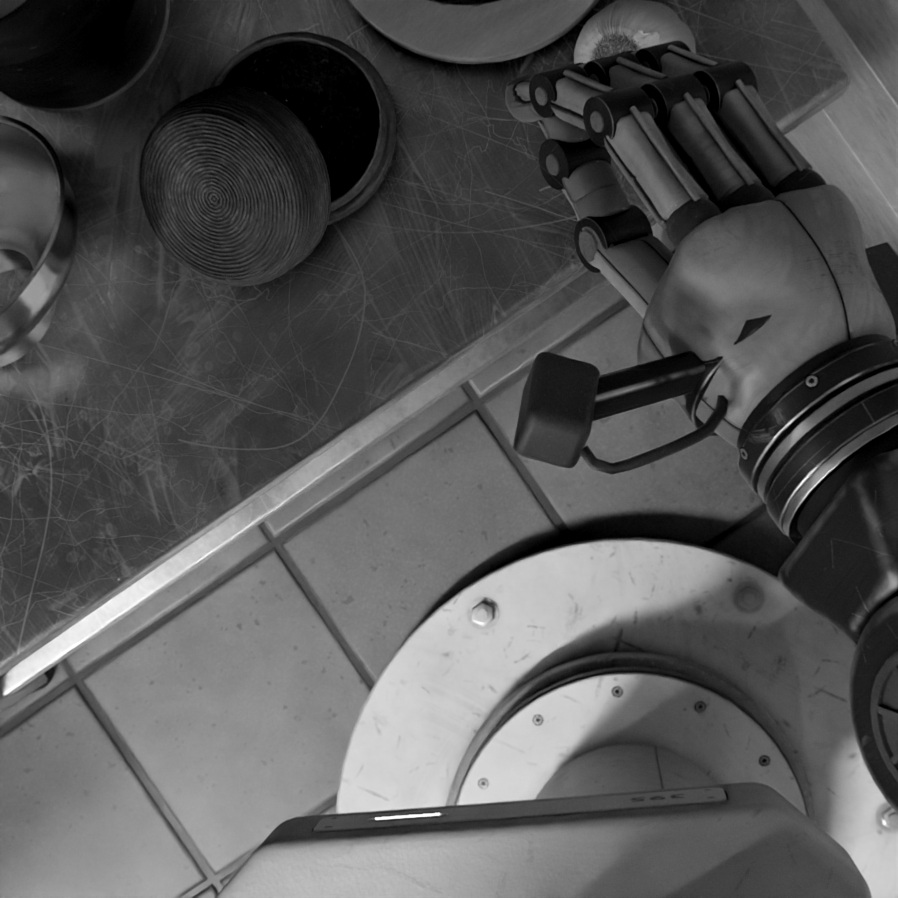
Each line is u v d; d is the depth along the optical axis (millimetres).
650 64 696
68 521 1075
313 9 1069
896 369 626
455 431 1935
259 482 1070
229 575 1950
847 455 613
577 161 713
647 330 656
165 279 1073
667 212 643
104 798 1953
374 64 1067
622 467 612
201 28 1073
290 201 1008
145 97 1075
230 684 1947
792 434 623
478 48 1032
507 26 1031
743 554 1918
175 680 1951
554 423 606
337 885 1030
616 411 630
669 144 664
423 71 1065
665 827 1020
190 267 1047
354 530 1941
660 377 630
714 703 1778
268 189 1009
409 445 1940
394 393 1067
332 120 1038
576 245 719
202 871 1949
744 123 668
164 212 1040
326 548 1942
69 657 1957
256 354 1070
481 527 1933
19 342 1040
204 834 1948
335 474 1942
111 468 1074
